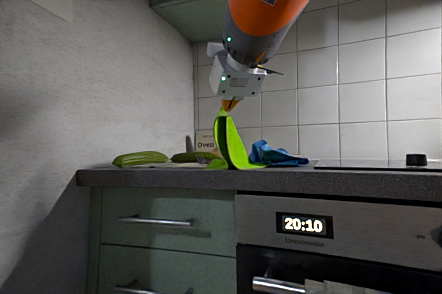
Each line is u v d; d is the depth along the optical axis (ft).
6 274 1.790
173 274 2.033
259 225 1.739
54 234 2.056
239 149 1.971
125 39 2.791
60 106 2.110
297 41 3.626
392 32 3.264
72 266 2.192
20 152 1.853
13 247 1.820
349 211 1.565
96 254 2.280
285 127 3.639
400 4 3.252
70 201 2.169
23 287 1.880
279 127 3.666
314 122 3.514
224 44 1.570
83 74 2.308
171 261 2.043
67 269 2.155
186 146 3.890
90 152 2.342
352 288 1.392
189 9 3.225
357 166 1.747
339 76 3.433
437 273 1.500
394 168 1.614
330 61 3.476
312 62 3.550
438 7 3.135
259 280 1.543
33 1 1.977
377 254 1.516
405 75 3.203
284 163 2.047
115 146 2.604
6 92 1.795
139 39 2.995
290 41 3.657
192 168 2.017
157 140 3.231
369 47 3.336
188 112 3.975
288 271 1.670
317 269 1.615
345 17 3.439
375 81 3.299
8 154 1.792
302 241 1.645
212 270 1.928
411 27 3.206
